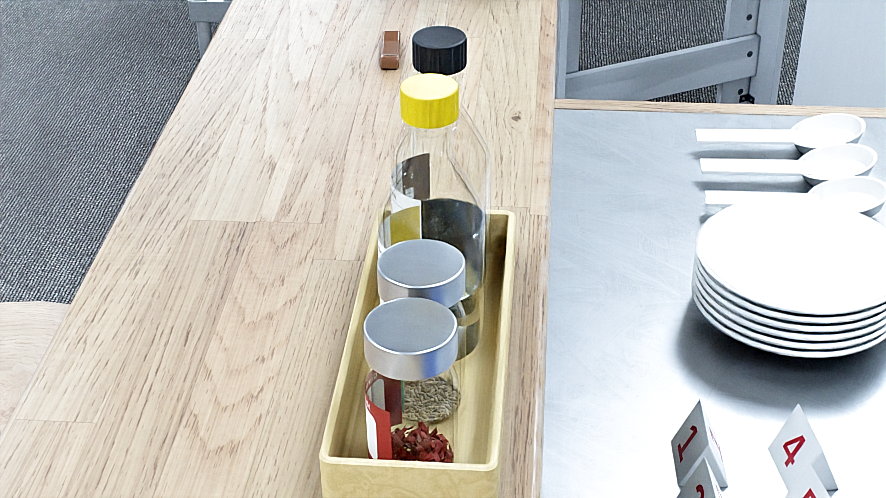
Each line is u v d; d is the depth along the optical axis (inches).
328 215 33.63
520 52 41.34
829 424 35.90
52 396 27.89
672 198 45.56
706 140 47.77
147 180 35.17
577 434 35.69
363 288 28.56
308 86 39.58
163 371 28.53
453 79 25.91
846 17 77.28
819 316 36.85
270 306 30.44
